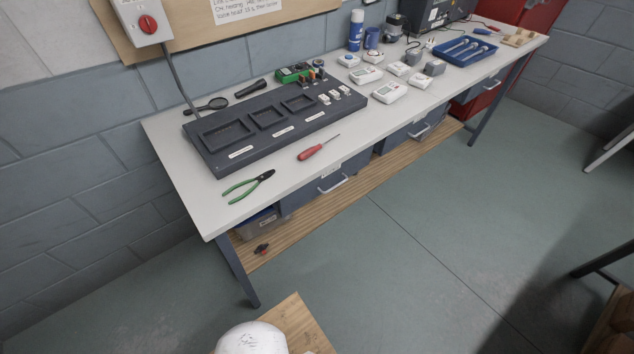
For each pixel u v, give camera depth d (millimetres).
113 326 1376
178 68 1049
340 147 959
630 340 1097
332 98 1095
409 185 1989
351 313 1412
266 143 915
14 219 1026
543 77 2457
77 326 1377
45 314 1383
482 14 1886
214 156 874
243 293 1481
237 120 991
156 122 1058
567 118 2454
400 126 1067
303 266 1583
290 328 674
